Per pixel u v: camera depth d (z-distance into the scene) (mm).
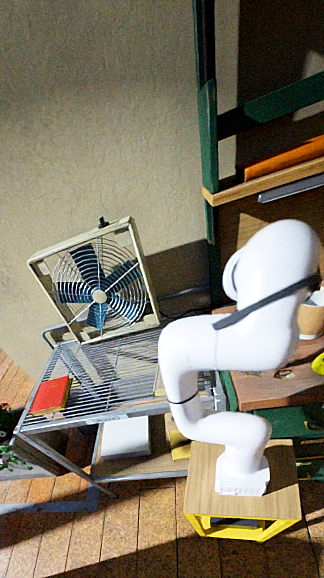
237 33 372
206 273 783
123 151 517
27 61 403
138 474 1153
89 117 468
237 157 520
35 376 1295
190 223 651
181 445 1140
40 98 444
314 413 619
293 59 394
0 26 369
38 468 1580
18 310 925
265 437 412
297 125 469
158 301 887
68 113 463
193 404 404
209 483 663
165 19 362
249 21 361
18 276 800
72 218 644
